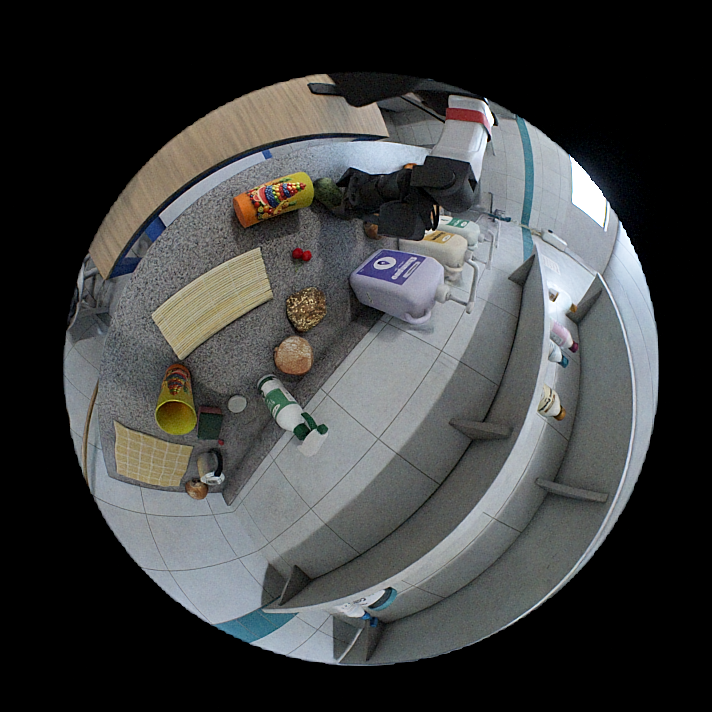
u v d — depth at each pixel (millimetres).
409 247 466
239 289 237
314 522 321
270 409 337
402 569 105
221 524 270
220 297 213
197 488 263
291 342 369
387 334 515
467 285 510
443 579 140
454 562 167
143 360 118
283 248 258
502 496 220
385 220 169
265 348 360
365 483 348
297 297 337
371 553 223
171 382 150
